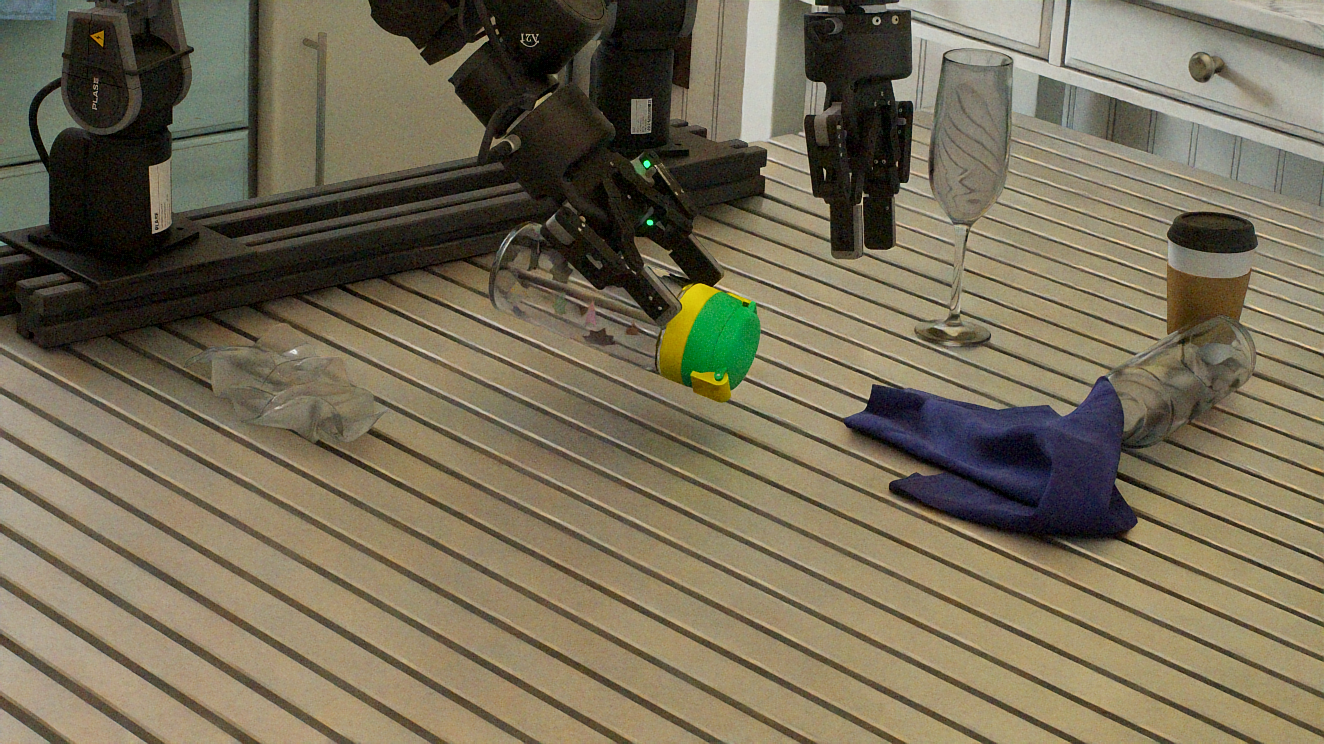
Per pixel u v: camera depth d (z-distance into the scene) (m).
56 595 1.806
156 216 2.256
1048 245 2.556
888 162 2.183
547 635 1.791
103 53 2.193
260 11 4.019
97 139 2.233
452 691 1.719
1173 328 2.292
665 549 1.918
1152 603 1.881
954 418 2.093
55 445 2.024
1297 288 2.483
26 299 2.198
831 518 1.980
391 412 2.114
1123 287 2.461
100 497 1.947
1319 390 2.258
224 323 2.274
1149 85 2.957
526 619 1.810
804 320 2.346
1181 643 1.828
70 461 2.000
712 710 1.711
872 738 1.689
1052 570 1.922
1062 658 1.800
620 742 1.681
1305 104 2.816
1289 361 2.317
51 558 1.865
